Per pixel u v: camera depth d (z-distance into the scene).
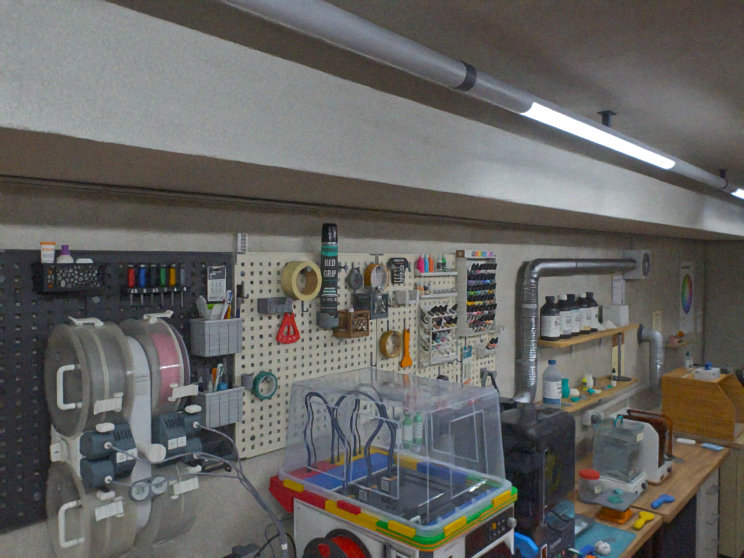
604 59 1.373
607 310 3.388
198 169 1.097
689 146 2.428
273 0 0.860
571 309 2.842
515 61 1.388
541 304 2.913
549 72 1.469
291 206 1.719
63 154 0.940
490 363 2.522
